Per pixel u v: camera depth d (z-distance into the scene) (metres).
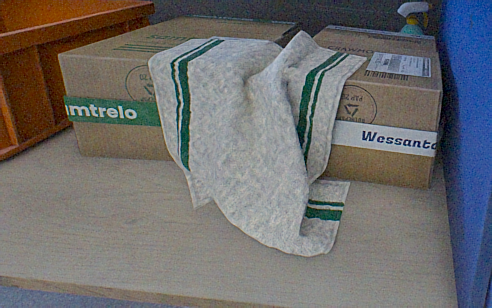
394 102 0.412
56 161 0.438
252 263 0.327
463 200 0.321
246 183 0.383
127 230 0.350
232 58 0.429
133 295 0.296
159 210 0.378
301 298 0.300
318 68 0.427
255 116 0.420
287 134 0.387
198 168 0.413
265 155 0.401
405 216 0.400
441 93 0.406
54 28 0.471
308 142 0.429
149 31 0.527
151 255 0.326
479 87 0.297
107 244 0.333
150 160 0.456
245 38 0.536
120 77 0.419
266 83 0.407
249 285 0.307
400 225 0.387
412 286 0.319
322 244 0.341
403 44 0.579
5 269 0.301
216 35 0.538
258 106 0.425
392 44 0.573
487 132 0.255
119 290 0.295
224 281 0.308
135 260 0.320
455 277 0.325
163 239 0.344
